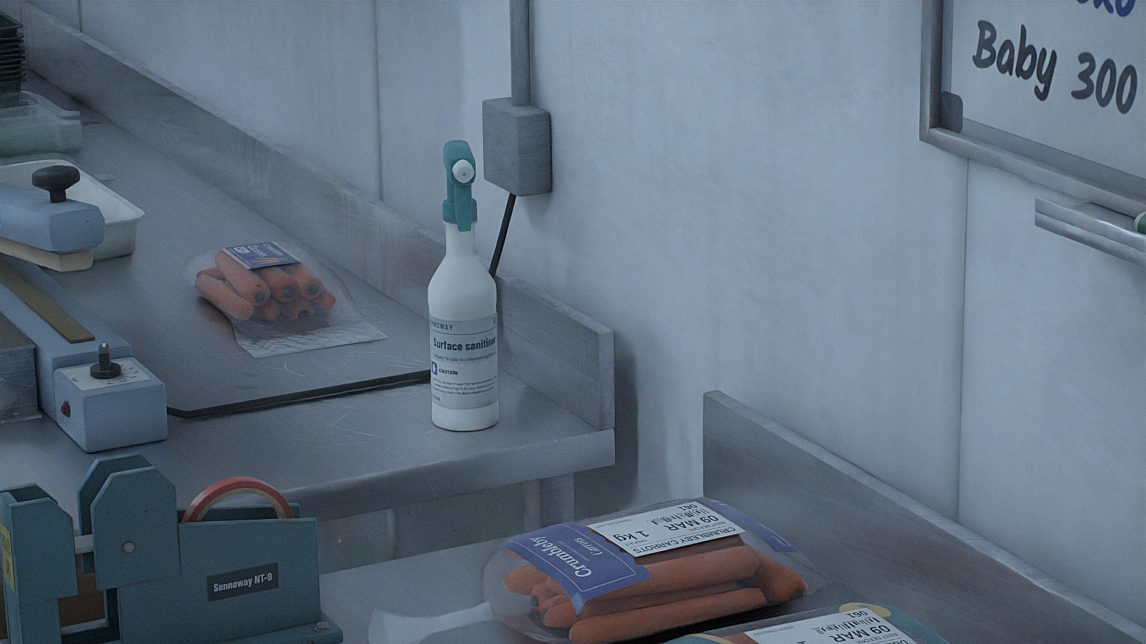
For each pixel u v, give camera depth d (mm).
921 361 2198
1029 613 2029
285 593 2159
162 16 3811
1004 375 2096
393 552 3320
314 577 2168
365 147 3203
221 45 3606
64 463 2575
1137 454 1960
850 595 2247
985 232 2090
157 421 2620
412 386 2777
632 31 2559
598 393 2632
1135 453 1962
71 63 4082
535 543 2211
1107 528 2006
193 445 2618
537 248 2819
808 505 2300
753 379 2451
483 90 2880
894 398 2243
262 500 2492
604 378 2628
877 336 2252
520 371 2787
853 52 2220
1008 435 2103
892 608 2087
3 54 3928
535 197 2805
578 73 2673
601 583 2138
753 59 2365
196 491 2499
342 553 3483
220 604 2135
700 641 2021
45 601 2065
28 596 2057
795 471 2311
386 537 3334
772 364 2416
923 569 2152
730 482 2418
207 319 3008
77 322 2752
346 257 3179
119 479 2067
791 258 2359
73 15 4203
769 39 2336
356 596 2260
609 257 2673
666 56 2506
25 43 4297
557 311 2687
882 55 2182
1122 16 1891
